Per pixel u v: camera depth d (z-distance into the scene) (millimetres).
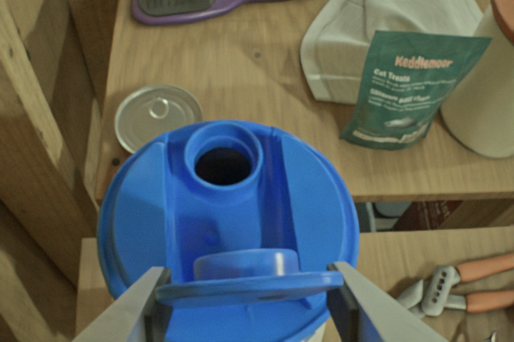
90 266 423
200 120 503
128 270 166
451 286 434
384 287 431
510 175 538
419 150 544
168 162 198
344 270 132
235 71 576
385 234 454
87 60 955
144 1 591
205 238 186
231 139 202
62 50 802
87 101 987
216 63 580
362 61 570
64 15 804
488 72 460
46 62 720
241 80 571
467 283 436
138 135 491
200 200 193
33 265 655
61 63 799
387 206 1311
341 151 537
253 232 189
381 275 436
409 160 538
